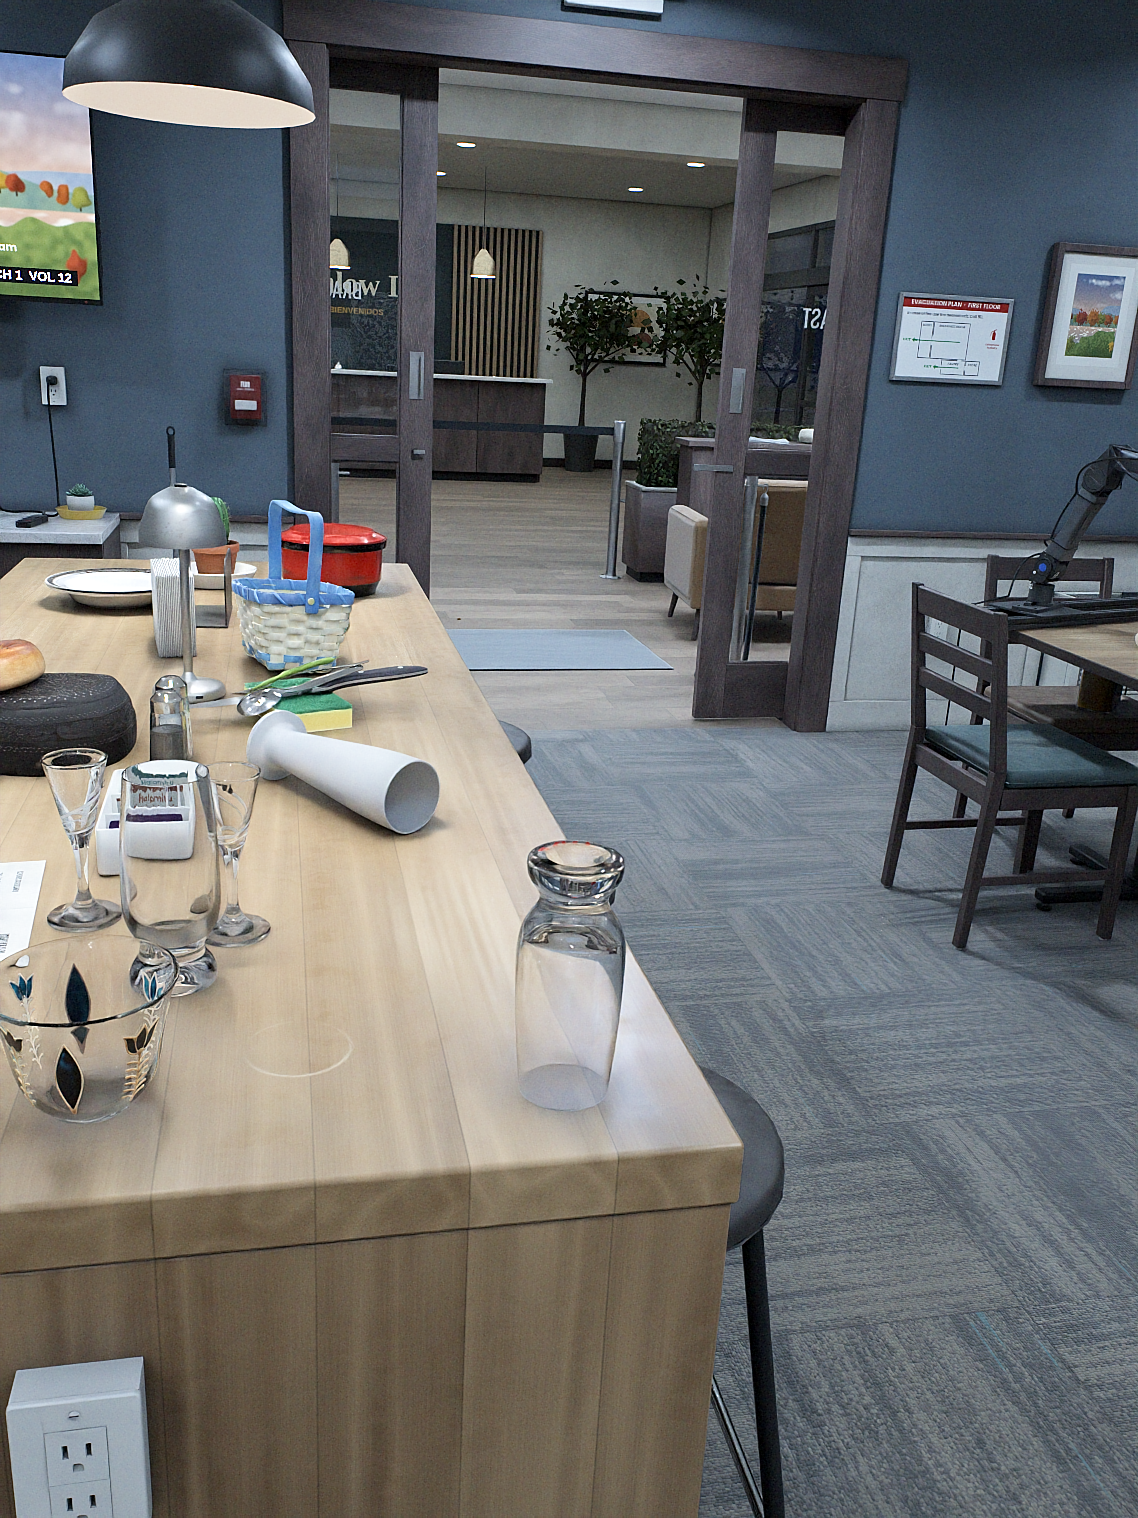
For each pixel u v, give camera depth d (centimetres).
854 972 306.7
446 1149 77.4
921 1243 212.6
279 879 114.7
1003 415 483.0
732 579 497.1
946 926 334.8
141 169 398.0
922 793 439.2
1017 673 518.4
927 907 346.0
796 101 441.3
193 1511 79.6
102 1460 73.4
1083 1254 212.0
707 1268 82.1
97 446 420.1
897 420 474.9
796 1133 241.2
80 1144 76.0
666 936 320.5
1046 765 315.8
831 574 486.3
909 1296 200.3
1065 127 454.2
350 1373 78.8
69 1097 75.0
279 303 418.2
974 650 511.0
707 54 419.7
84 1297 73.2
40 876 112.5
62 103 377.0
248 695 158.7
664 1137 79.7
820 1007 289.1
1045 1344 191.8
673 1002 287.9
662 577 822.9
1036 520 499.4
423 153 427.4
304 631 180.9
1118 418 493.3
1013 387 480.4
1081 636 330.7
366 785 124.9
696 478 775.5
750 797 426.1
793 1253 208.6
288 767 135.2
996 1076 264.4
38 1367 74.0
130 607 222.8
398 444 455.1
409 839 125.5
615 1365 83.0
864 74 432.0
